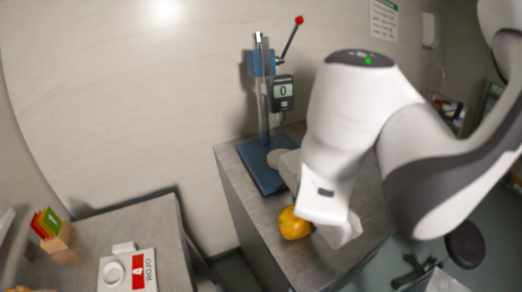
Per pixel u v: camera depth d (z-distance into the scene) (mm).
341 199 195
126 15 382
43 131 374
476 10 700
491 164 54
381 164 160
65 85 372
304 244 341
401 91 136
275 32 620
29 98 296
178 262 327
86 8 296
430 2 942
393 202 118
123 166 600
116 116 515
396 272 838
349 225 225
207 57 570
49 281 188
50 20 234
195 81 592
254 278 1021
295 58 708
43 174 419
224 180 689
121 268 281
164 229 405
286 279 292
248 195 483
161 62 511
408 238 1027
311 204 197
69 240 323
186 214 838
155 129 603
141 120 565
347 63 131
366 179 479
